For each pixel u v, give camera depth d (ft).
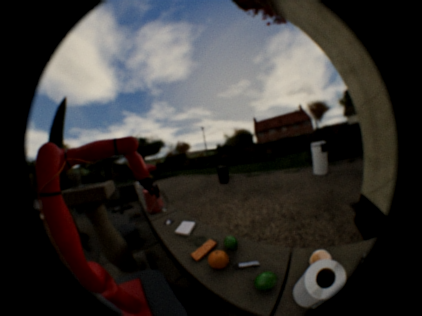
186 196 7.052
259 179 7.604
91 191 0.799
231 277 0.457
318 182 3.375
